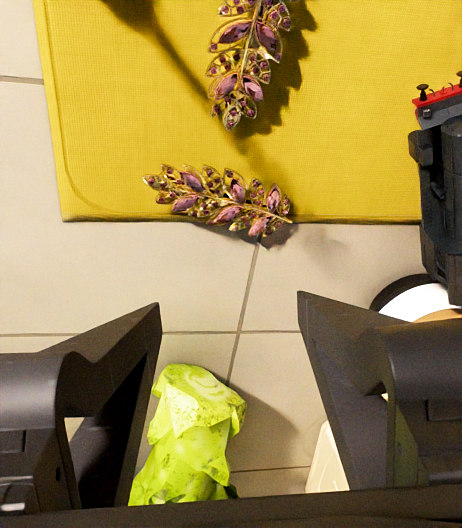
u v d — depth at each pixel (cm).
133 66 26.3
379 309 36.6
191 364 38.8
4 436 9.6
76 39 25.2
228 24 25.9
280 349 39.5
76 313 34.5
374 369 10.5
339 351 12.9
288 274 35.6
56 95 26.4
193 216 30.2
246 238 33.4
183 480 35.1
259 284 35.7
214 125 28.7
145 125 28.1
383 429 13.4
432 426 8.9
